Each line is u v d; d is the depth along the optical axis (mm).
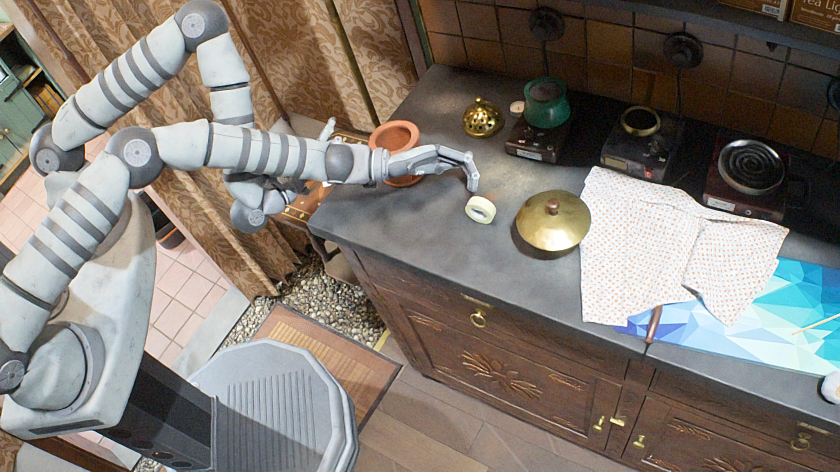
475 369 1455
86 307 961
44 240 728
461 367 1524
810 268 828
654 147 963
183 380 1549
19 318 692
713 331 819
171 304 2335
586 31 1071
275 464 1521
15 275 700
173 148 844
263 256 2052
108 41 1276
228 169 1010
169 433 1390
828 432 752
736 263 862
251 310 2222
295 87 1879
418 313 1351
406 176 1142
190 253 2491
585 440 1479
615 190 1006
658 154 964
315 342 2046
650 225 931
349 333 2046
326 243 2100
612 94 1161
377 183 1188
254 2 1601
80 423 845
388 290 1325
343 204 1176
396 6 1326
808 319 780
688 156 1035
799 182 933
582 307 898
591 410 1272
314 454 1514
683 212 930
